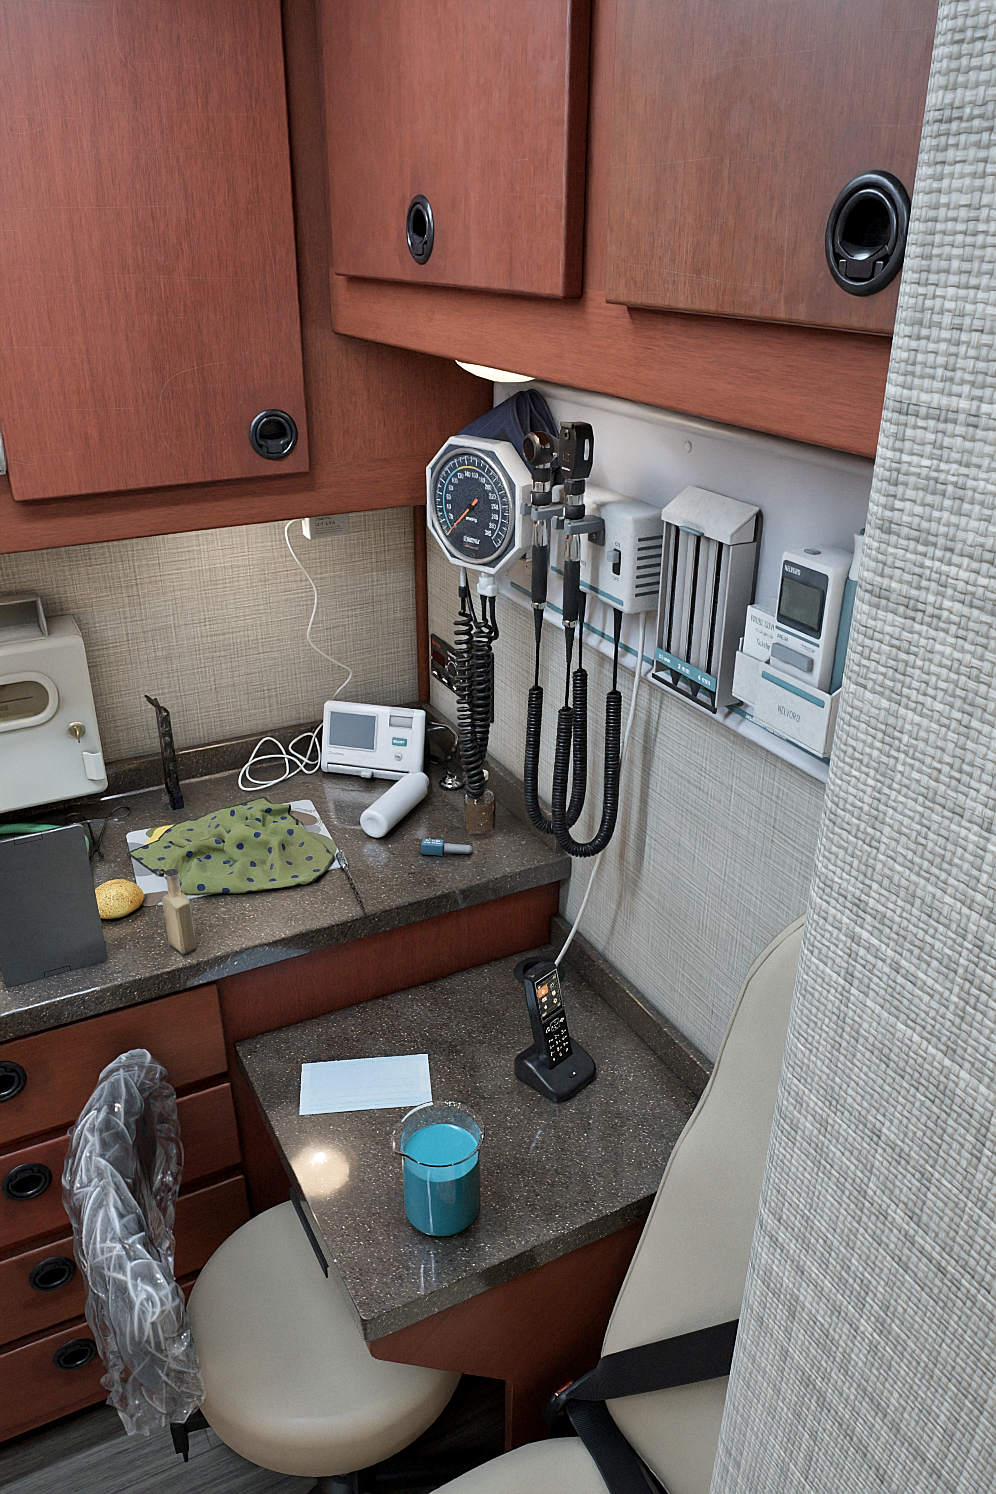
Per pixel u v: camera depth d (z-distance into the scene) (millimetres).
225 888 1560
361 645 1964
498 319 1019
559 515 1322
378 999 1632
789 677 1013
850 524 1001
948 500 148
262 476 1423
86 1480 1680
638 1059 1517
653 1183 1318
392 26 1044
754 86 646
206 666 1840
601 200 839
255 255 1310
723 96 671
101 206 1211
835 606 961
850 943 184
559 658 1583
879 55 563
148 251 1252
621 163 775
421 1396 1298
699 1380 1081
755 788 1238
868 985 182
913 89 550
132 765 1826
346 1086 1460
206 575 1779
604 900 1610
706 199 705
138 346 1288
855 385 653
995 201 132
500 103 901
